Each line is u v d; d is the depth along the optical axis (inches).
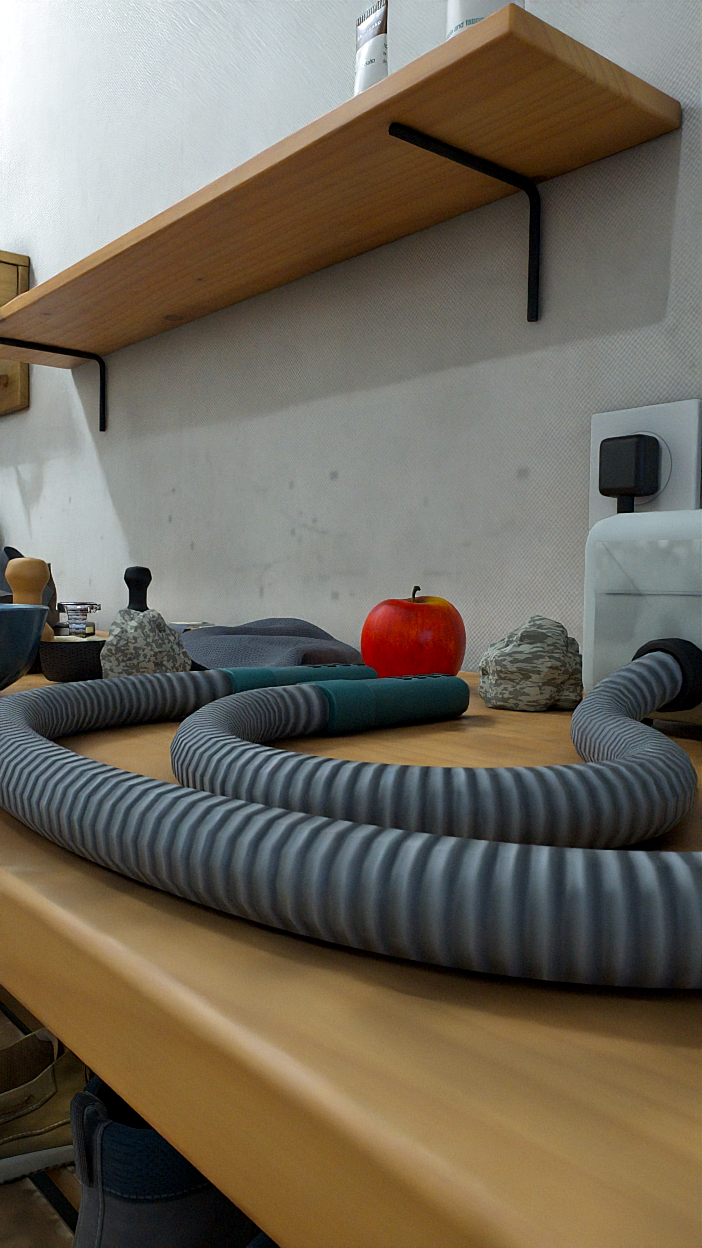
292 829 7.24
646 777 9.82
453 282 31.44
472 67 22.16
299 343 38.01
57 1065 25.20
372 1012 6.07
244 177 28.83
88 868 8.99
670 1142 4.69
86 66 52.76
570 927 6.17
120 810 8.35
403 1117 4.88
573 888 6.26
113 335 47.04
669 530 17.14
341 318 35.95
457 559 31.48
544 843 9.18
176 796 8.16
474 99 23.62
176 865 7.72
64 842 9.16
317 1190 5.08
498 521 30.08
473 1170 4.45
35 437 59.17
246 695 15.36
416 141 25.31
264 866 7.14
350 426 35.64
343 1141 4.91
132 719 17.73
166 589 46.65
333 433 36.42
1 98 62.81
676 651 16.39
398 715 17.90
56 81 55.93
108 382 51.23
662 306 25.52
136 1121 18.00
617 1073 5.35
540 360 28.71
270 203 30.31
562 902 6.23
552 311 28.33
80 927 7.55
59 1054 25.52
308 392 37.60
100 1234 15.69
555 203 28.19
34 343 48.89
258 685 19.38
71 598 55.35
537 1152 4.59
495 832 9.05
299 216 31.35
